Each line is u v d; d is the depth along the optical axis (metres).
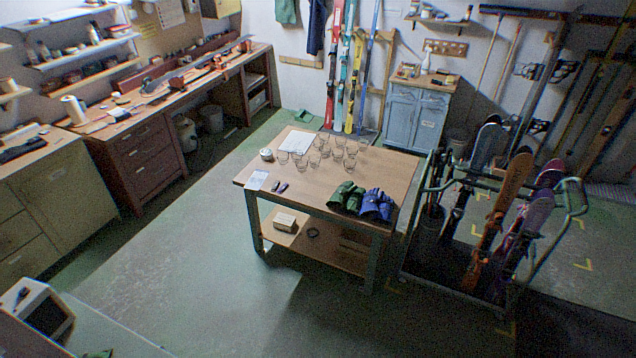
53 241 2.495
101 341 1.327
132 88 3.121
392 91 3.431
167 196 3.278
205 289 2.493
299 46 4.027
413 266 2.474
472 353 2.137
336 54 3.709
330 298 2.434
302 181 2.267
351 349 2.157
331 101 4.030
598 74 2.793
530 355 2.123
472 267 2.132
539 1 2.831
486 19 3.065
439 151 1.979
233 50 3.964
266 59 4.213
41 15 2.432
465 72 3.401
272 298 2.435
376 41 3.603
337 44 3.688
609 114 2.949
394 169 2.366
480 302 2.240
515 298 2.131
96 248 2.789
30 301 1.194
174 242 2.836
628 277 2.564
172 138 3.136
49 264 2.515
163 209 3.140
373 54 3.699
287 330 2.253
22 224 2.270
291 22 3.783
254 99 4.285
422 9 3.133
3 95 2.247
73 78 2.641
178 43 3.591
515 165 1.775
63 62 2.465
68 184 2.478
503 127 3.183
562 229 1.726
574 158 3.429
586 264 2.656
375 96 3.979
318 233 2.652
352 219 1.996
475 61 3.304
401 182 2.257
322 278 2.563
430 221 2.219
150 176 3.025
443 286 2.307
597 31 2.783
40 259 2.444
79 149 2.484
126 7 2.966
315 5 3.563
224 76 3.583
